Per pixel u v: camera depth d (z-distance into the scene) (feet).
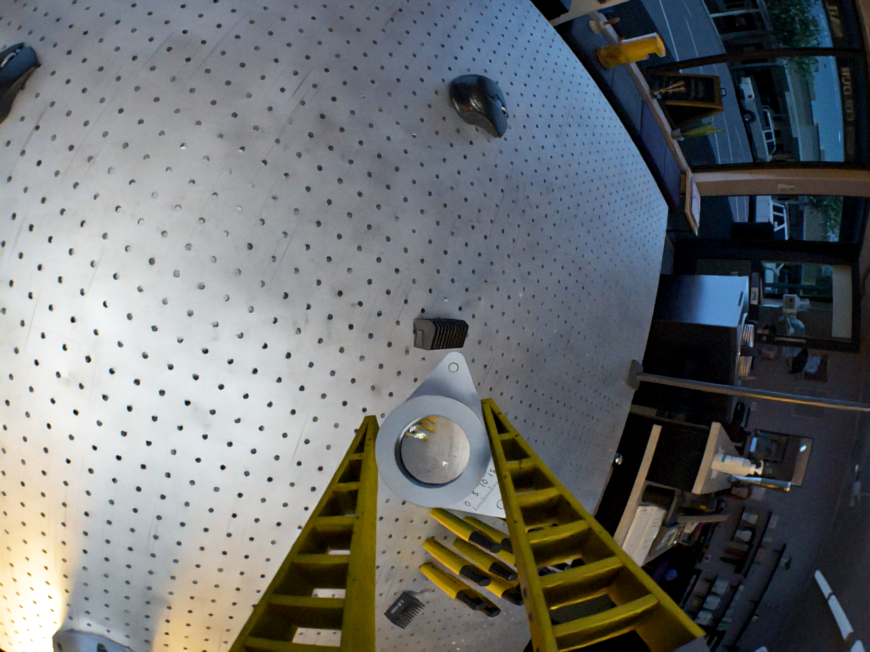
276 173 1.085
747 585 9.160
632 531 3.343
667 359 5.248
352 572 0.255
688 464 3.117
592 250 2.228
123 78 0.724
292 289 1.151
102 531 0.738
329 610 0.228
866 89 2.592
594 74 5.023
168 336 0.919
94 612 0.633
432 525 1.572
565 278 2.046
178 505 0.922
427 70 1.397
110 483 0.783
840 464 8.229
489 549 1.275
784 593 7.514
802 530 8.441
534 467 0.349
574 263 2.098
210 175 0.958
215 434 1.011
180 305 0.938
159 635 0.787
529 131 1.805
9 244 0.565
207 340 0.994
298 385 1.180
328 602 0.228
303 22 1.054
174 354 0.932
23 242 0.600
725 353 4.404
